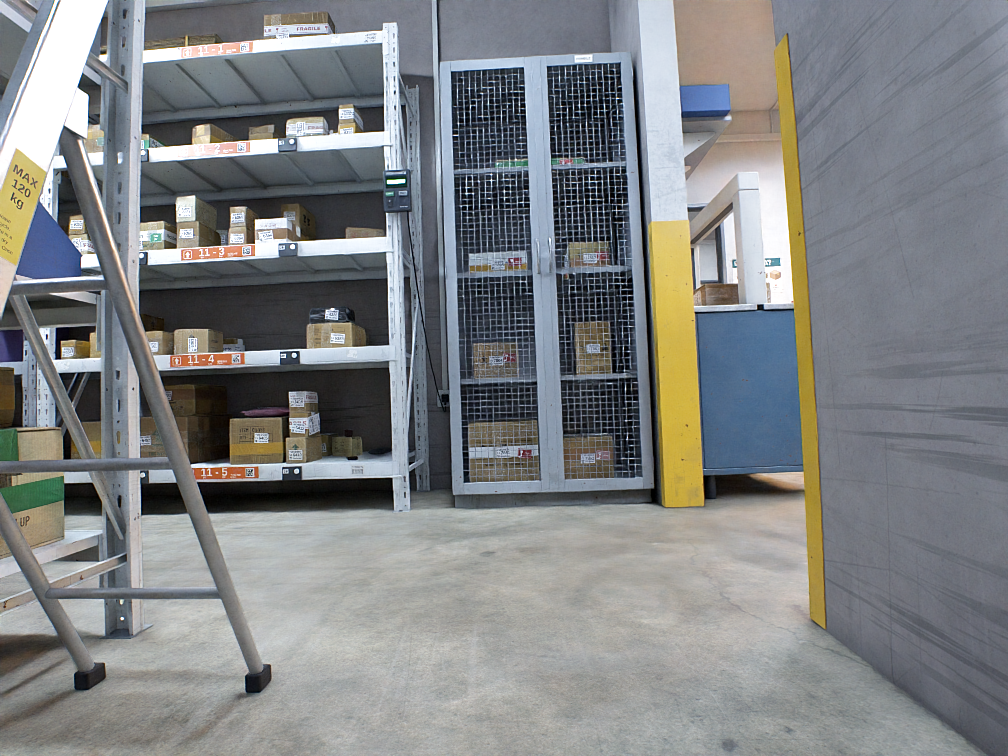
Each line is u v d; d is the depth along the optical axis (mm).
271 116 2805
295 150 2245
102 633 1033
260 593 1250
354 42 2266
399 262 2216
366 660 906
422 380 2693
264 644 976
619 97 2400
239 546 1686
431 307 2729
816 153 917
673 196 2087
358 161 2513
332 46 2270
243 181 2673
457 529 1828
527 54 2771
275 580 1343
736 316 2172
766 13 3459
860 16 774
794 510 1900
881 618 786
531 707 749
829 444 917
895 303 737
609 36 2760
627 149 2183
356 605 1160
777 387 2154
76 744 678
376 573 1379
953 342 636
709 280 7944
